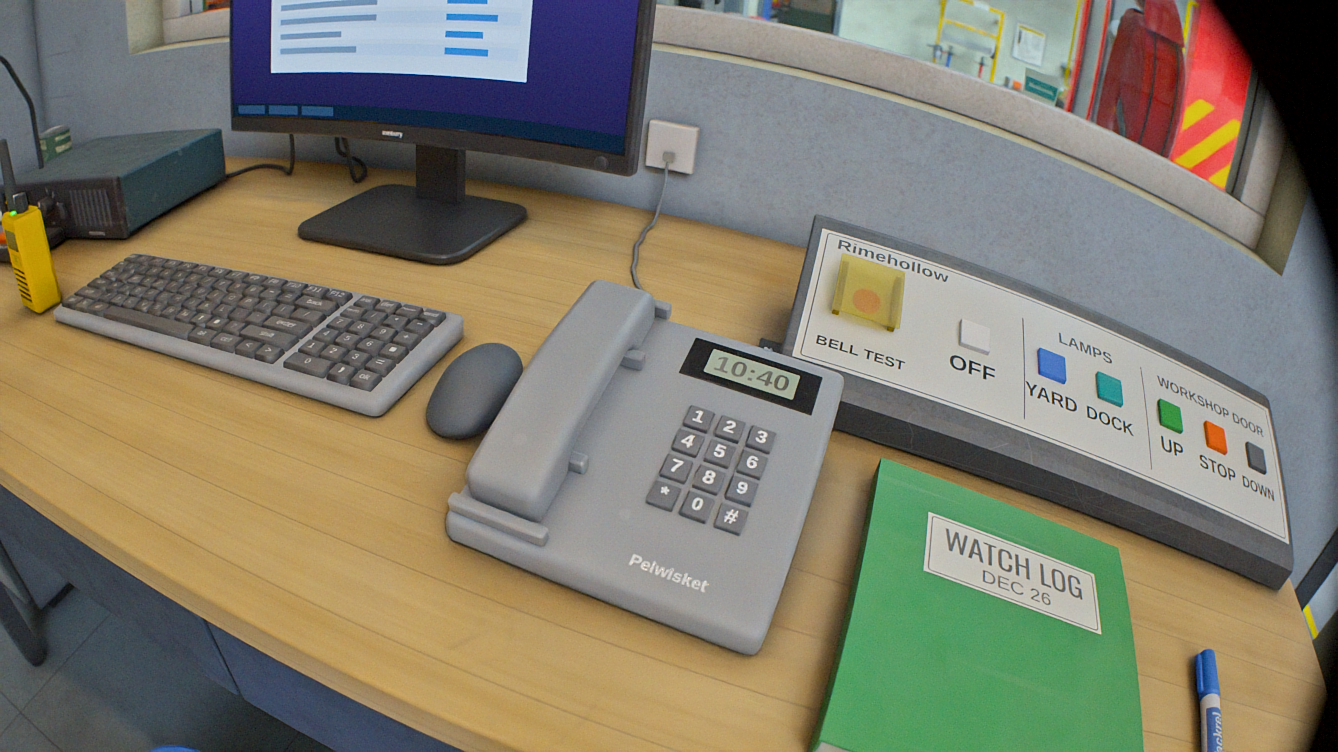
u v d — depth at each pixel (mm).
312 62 699
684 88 775
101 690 1091
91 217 772
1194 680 331
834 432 526
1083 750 285
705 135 801
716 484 405
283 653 371
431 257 711
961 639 349
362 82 690
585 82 600
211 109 1055
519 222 810
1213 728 283
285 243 763
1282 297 523
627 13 547
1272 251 531
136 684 1114
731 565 378
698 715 338
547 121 636
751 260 774
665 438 431
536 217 836
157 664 1154
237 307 602
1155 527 433
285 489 449
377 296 660
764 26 760
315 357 535
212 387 536
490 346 534
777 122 755
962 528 418
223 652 424
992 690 321
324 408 519
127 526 413
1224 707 309
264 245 760
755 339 630
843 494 471
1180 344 647
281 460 471
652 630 379
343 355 542
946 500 440
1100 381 482
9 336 606
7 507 508
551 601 392
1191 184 591
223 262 725
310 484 454
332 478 460
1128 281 648
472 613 383
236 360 543
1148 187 631
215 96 1035
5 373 550
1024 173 650
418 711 340
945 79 698
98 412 506
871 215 772
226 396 527
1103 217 625
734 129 782
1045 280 708
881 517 425
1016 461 469
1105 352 503
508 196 894
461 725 331
